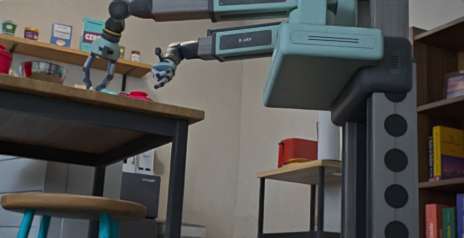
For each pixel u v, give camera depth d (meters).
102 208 1.290
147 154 3.910
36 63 1.693
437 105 2.639
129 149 2.124
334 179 3.514
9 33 3.919
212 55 2.244
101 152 2.387
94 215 1.403
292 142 3.529
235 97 4.825
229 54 2.231
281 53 1.690
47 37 4.220
